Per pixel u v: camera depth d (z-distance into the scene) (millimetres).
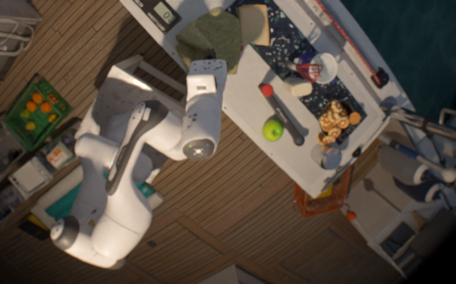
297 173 1063
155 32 1083
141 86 1239
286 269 1855
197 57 1046
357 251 1854
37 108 1901
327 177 1099
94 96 1913
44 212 1829
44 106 1833
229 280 1676
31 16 1765
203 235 1874
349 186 1884
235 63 1047
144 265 1861
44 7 1933
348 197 1826
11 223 1869
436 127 738
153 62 1920
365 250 1853
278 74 1074
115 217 570
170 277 1856
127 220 567
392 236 1257
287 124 1031
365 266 1843
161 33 1082
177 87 1707
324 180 1098
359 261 1848
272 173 1893
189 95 738
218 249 1869
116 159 648
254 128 1070
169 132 680
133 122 676
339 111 996
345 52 1124
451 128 663
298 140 1015
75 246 548
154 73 1710
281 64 1075
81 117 1908
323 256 1857
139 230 572
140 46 1924
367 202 1614
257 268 1858
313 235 1869
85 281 1848
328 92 1071
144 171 856
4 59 1721
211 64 849
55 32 1927
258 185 1890
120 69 1242
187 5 1085
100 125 1233
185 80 1916
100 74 1918
